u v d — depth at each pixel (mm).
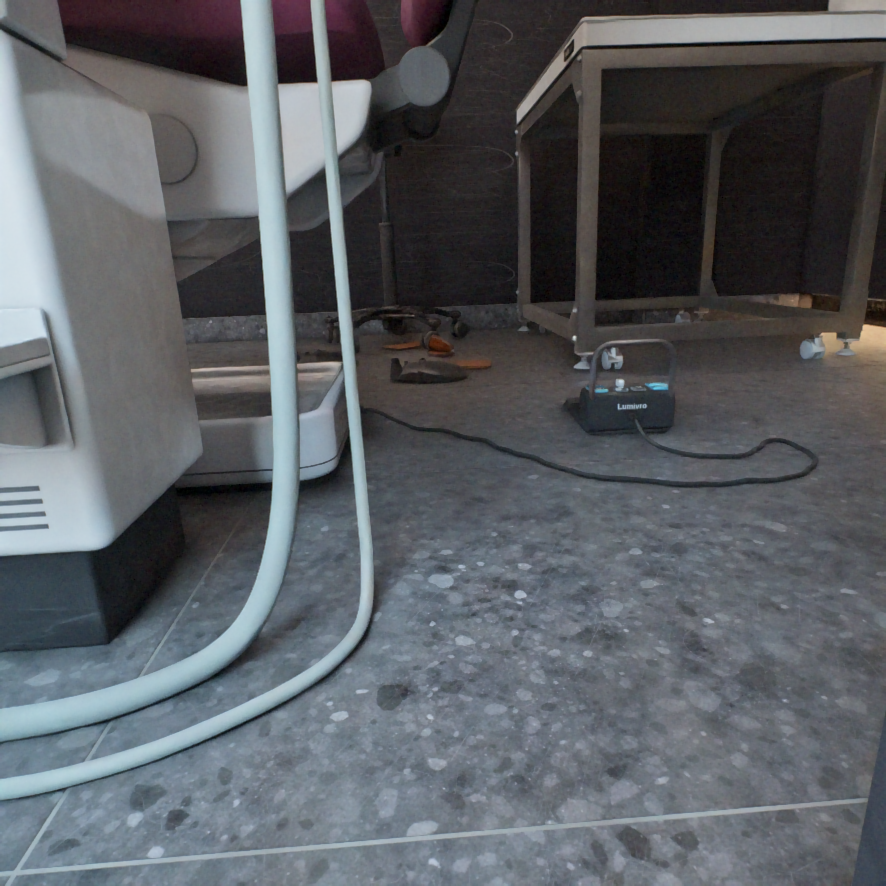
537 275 2565
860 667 458
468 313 2581
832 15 1393
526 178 2247
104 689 438
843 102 2222
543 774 376
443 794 365
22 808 367
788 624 513
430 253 2514
